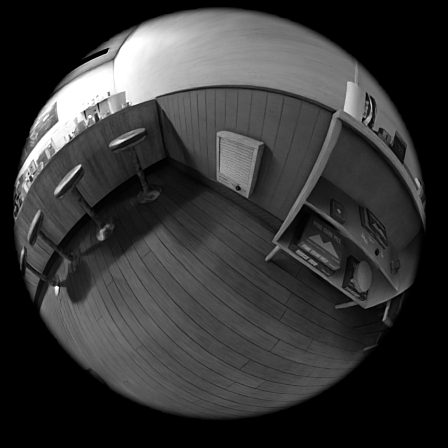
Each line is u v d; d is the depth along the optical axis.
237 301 0.686
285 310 0.621
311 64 0.158
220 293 0.720
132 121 0.913
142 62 0.538
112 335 0.399
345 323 0.404
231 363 0.405
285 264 0.828
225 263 0.847
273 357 0.403
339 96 0.196
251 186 0.846
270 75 0.335
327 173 0.462
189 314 0.626
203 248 0.914
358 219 0.329
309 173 0.565
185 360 0.407
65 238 0.744
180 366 0.367
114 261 0.790
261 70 0.335
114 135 0.852
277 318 0.593
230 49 0.283
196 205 1.164
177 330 0.549
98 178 0.947
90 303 0.504
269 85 0.384
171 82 0.671
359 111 0.085
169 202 1.186
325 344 0.351
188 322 0.592
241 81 0.445
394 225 0.198
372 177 0.267
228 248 0.916
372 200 0.308
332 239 0.480
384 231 0.243
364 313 0.359
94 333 0.331
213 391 0.217
